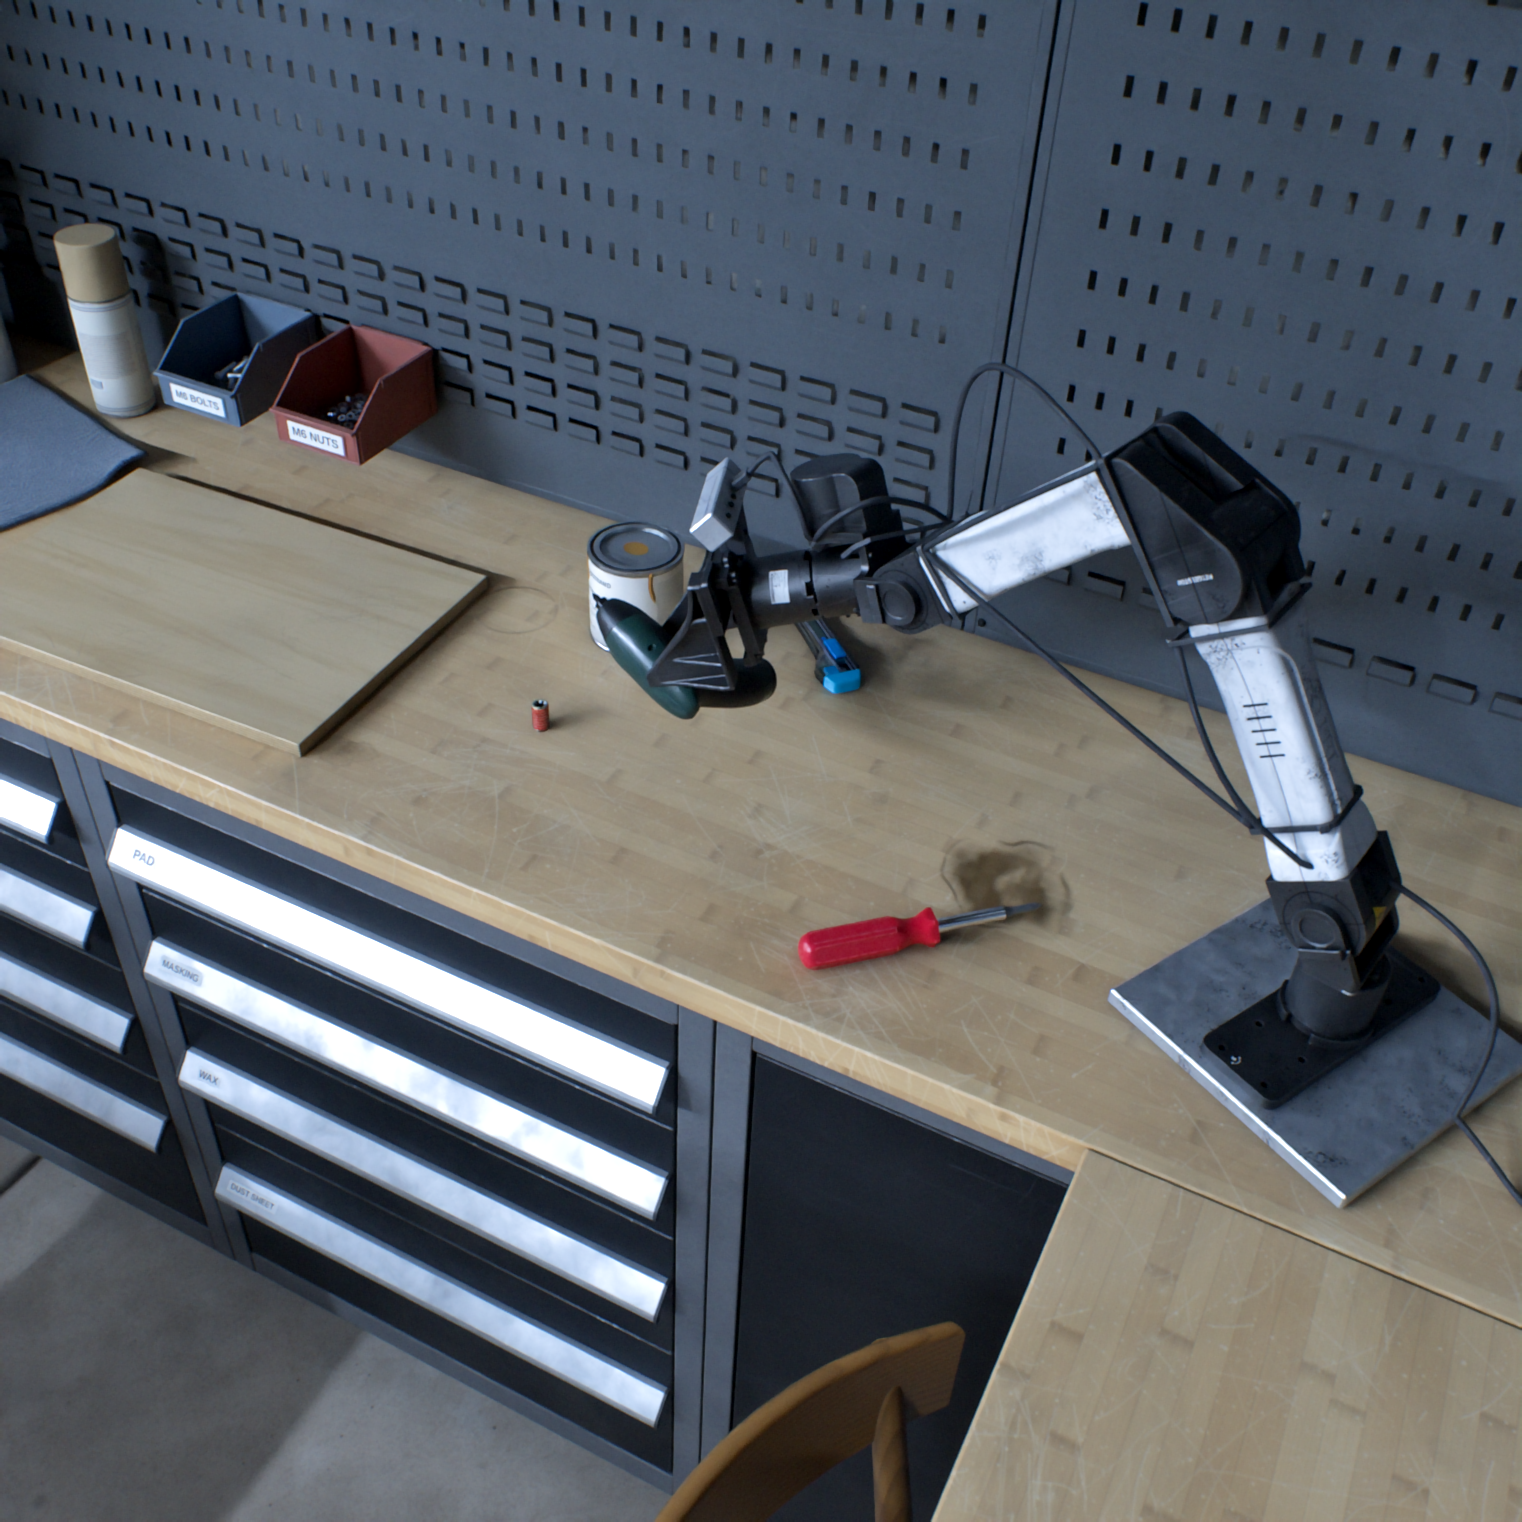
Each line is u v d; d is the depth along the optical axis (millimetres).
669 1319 1519
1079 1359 945
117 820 1448
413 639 1448
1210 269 1215
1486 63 1052
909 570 1137
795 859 1268
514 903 1215
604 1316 1580
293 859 1344
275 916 1382
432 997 1328
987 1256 1217
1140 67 1153
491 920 1238
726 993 1155
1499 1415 930
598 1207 1455
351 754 1342
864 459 1173
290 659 1415
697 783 1335
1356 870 1032
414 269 1576
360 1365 1924
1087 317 1283
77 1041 1787
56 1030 1797
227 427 1765
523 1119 1402
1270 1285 990
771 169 1335
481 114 1435
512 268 1520
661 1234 1432
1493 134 1075
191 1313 1966
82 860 1524
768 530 1562
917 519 1473
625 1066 1269
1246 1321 970
